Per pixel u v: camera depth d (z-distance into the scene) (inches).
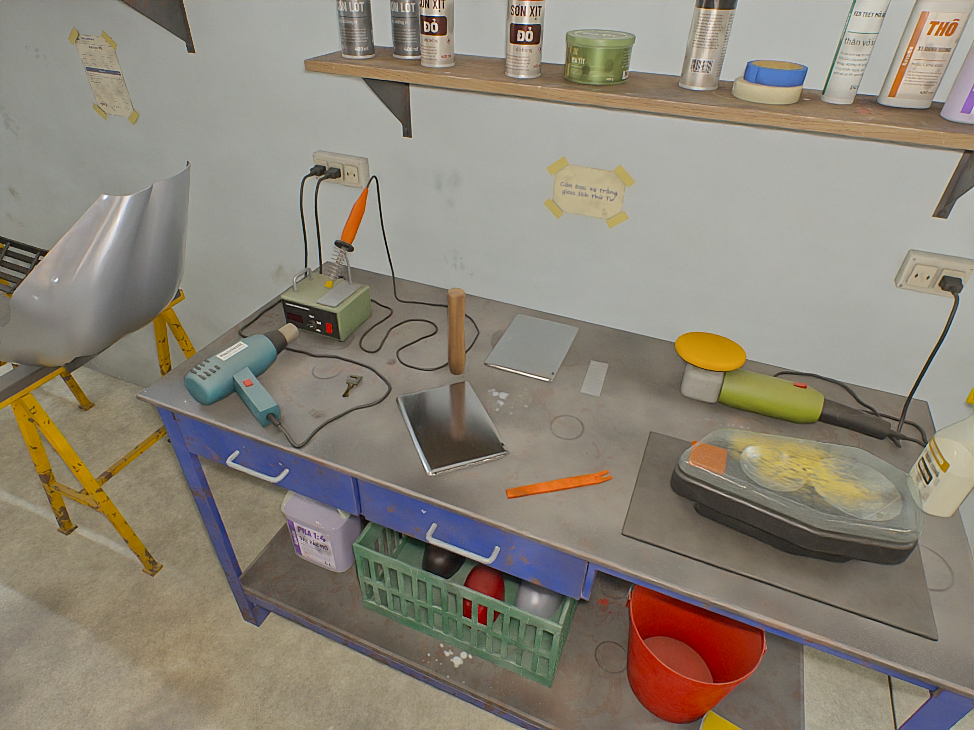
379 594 58.97
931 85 35.98
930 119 34.86
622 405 47.21
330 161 58.55
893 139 33.73
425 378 49.45
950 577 35.17
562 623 49.41
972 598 34.08
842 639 31.91
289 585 63.34
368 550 54.70
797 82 36.81
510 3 39.64
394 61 45.74
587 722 53.07
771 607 33.33
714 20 37.34
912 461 42.89
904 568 35.23
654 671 48.76
